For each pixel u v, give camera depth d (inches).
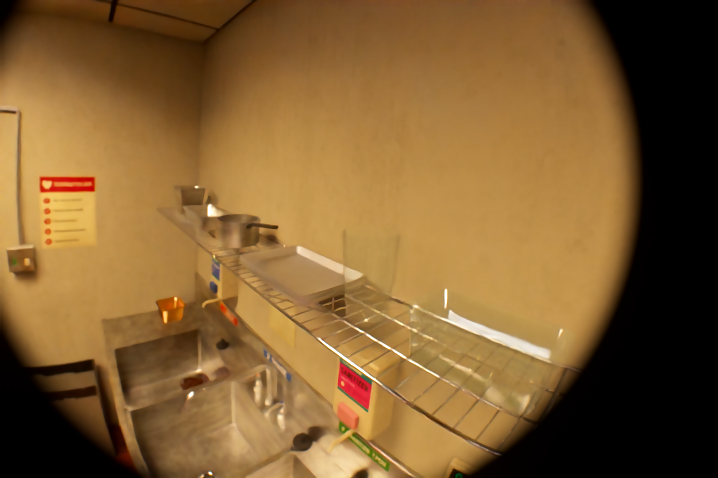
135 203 72.55
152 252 75.90
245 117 58.98
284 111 47.80
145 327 67.69
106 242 68.89
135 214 72.72
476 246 24.38
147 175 73.84
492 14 22.89
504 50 22.34
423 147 28.48
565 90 19.00
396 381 29.85
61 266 62.88
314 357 41.60
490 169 23.54
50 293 61.45
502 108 22.69
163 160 75.98
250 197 57.23
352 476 33.69
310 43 42.44
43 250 60.39
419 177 28.83
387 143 31.85
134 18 63.11
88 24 62.17
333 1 38.51
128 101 69.58
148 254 75.30
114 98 67.57
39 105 57.98
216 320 69.85
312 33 42.08
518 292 21.53
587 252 17.85
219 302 68.02
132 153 71.23
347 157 36.58
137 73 70.18
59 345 62.52
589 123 17.83
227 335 64.66
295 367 45.35
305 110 43.37
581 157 18.32
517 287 21.61
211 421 51.45
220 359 58.99
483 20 23.54
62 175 62.12
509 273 22.16
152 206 75.16
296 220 45.13
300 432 41.89
